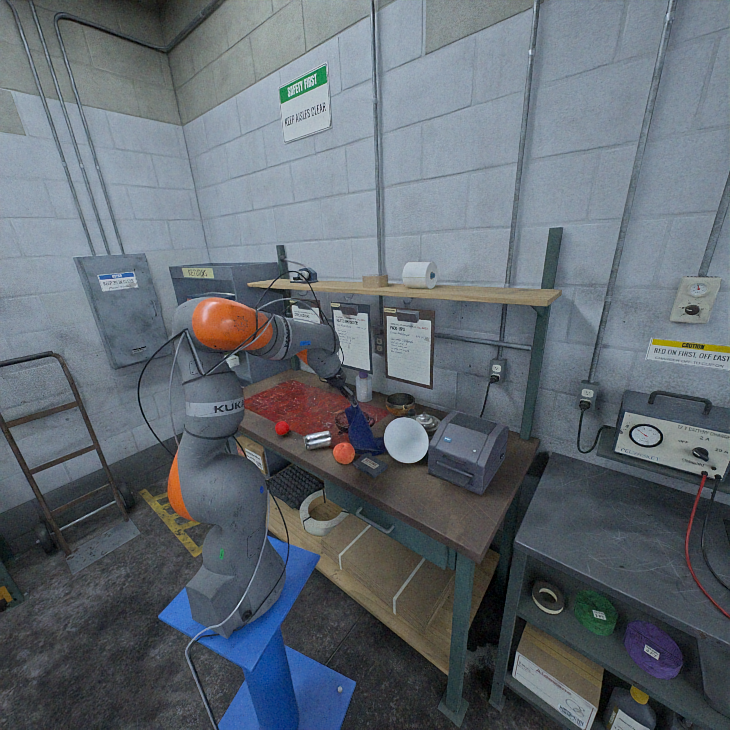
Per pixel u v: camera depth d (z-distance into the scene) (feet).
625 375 3.691
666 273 3.224
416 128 4.302
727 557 2.896
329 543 5.349
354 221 5.369
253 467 2.771
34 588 6.001
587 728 3.480
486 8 3.473
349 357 5.071
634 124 3.054
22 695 4.530
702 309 3.053
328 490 4.278
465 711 4.119
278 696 3.600
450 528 3.189
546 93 3.378
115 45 6.442
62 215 6.318
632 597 2.633
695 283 3.017
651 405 3.276
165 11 6.742
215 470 2.597
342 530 5.576
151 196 7.370
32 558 6.609
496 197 3.957
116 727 4.169
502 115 3.671
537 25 3.206
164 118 7.284
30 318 6.244
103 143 6.580
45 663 4.874
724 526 3.192
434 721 4.059
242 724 4.100
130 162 6.967
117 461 7.852
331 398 6.001
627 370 3.666
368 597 4.792
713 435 2.875
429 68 3.989
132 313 7.160
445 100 3.986
